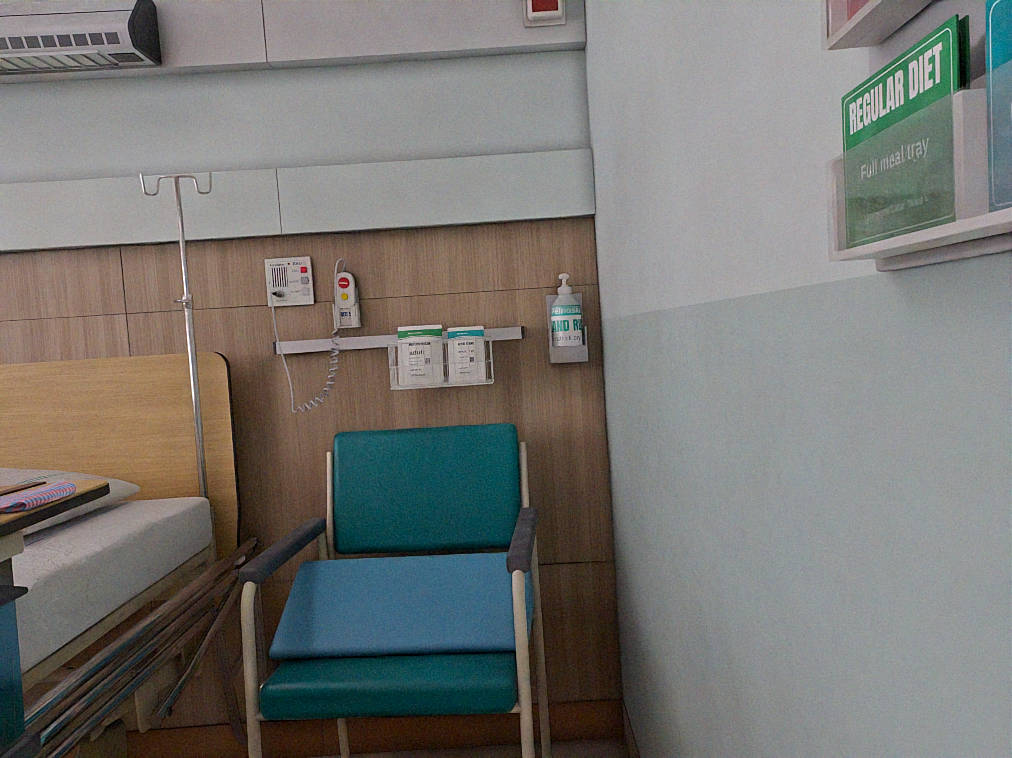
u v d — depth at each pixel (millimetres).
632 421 1524
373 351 1986
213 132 1977
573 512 2003
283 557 1534
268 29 1908
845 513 533
